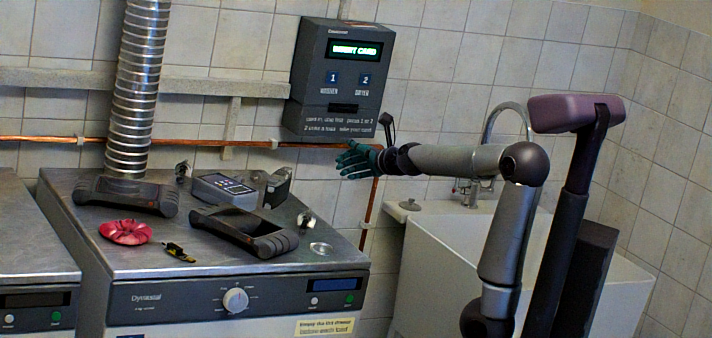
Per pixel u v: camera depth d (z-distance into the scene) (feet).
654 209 10.979
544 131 6.231
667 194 10.833
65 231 7.685
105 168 8.437
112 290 6.849
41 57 8.185
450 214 10.308
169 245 7.260
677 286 10.706
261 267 7.373
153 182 8.476
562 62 10.878
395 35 9.317
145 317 7.043
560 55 10.830
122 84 8.179
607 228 7.056
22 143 8.352
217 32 8.848
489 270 7.098
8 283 6.472
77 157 8.629
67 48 8.257
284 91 9.235
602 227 7.055
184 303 7.156
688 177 10.611
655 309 10.949
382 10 9.573
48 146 8.470
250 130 9.346
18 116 8.256
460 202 10.719
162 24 8.086
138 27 8.013
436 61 10.078
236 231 7.553
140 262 7.013
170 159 9.058
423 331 9.820
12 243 6.885
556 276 6.475
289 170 8.616
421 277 9.809
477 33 10.208
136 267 6.928
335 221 10.169
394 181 10.349
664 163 10.871
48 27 8.121
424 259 9.754
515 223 6.977
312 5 9.201
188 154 9.127
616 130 11.445
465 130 10.561
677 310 10.701
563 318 6.887
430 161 7.605
